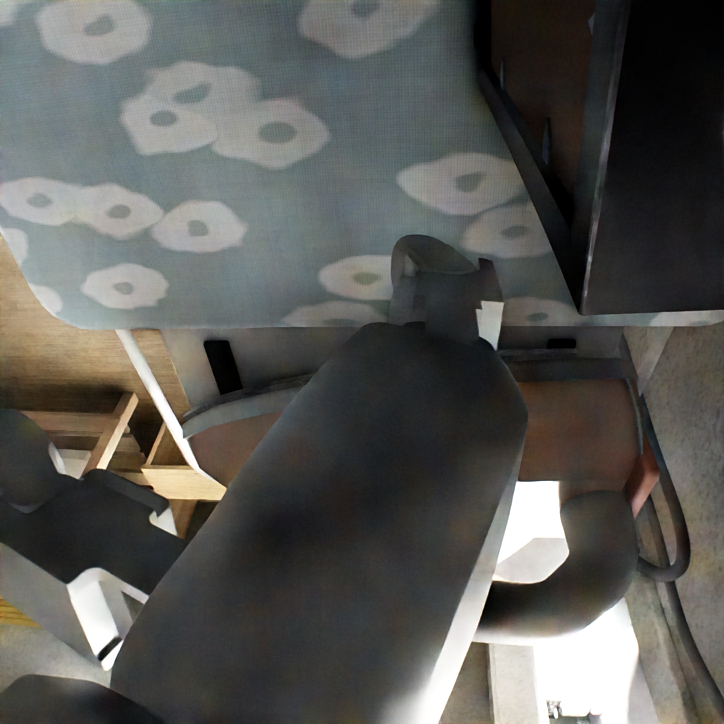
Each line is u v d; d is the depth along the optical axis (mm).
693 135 61
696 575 375
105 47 183
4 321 1486
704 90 57
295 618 59
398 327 100
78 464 1560
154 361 1548
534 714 1179
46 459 108
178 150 210
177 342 312
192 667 56
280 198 222
